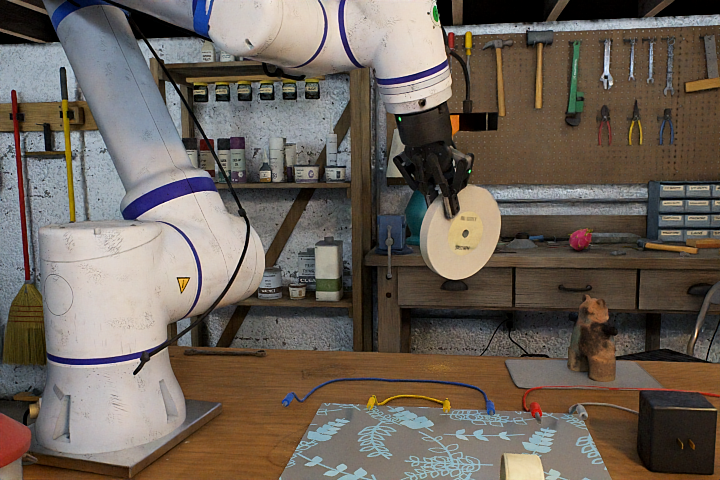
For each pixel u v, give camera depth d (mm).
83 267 814
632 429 917
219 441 893
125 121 1033
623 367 1184
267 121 3078
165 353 909
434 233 963
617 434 901
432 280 2421
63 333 829
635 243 2666
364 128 2942
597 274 2331
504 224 2947
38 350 3317
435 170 921
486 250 1032
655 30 2780
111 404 834
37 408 863
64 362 835
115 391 839
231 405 1026
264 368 1211
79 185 3255
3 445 610
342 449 860
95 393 832
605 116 2781
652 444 785
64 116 3100
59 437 838
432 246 967
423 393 1070
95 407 829
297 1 759
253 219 3145
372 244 3073
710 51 2693
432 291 2426
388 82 849
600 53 2794
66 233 811
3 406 3380
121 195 3229
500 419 954
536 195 2941
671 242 2685
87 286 818
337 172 2737
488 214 1013
